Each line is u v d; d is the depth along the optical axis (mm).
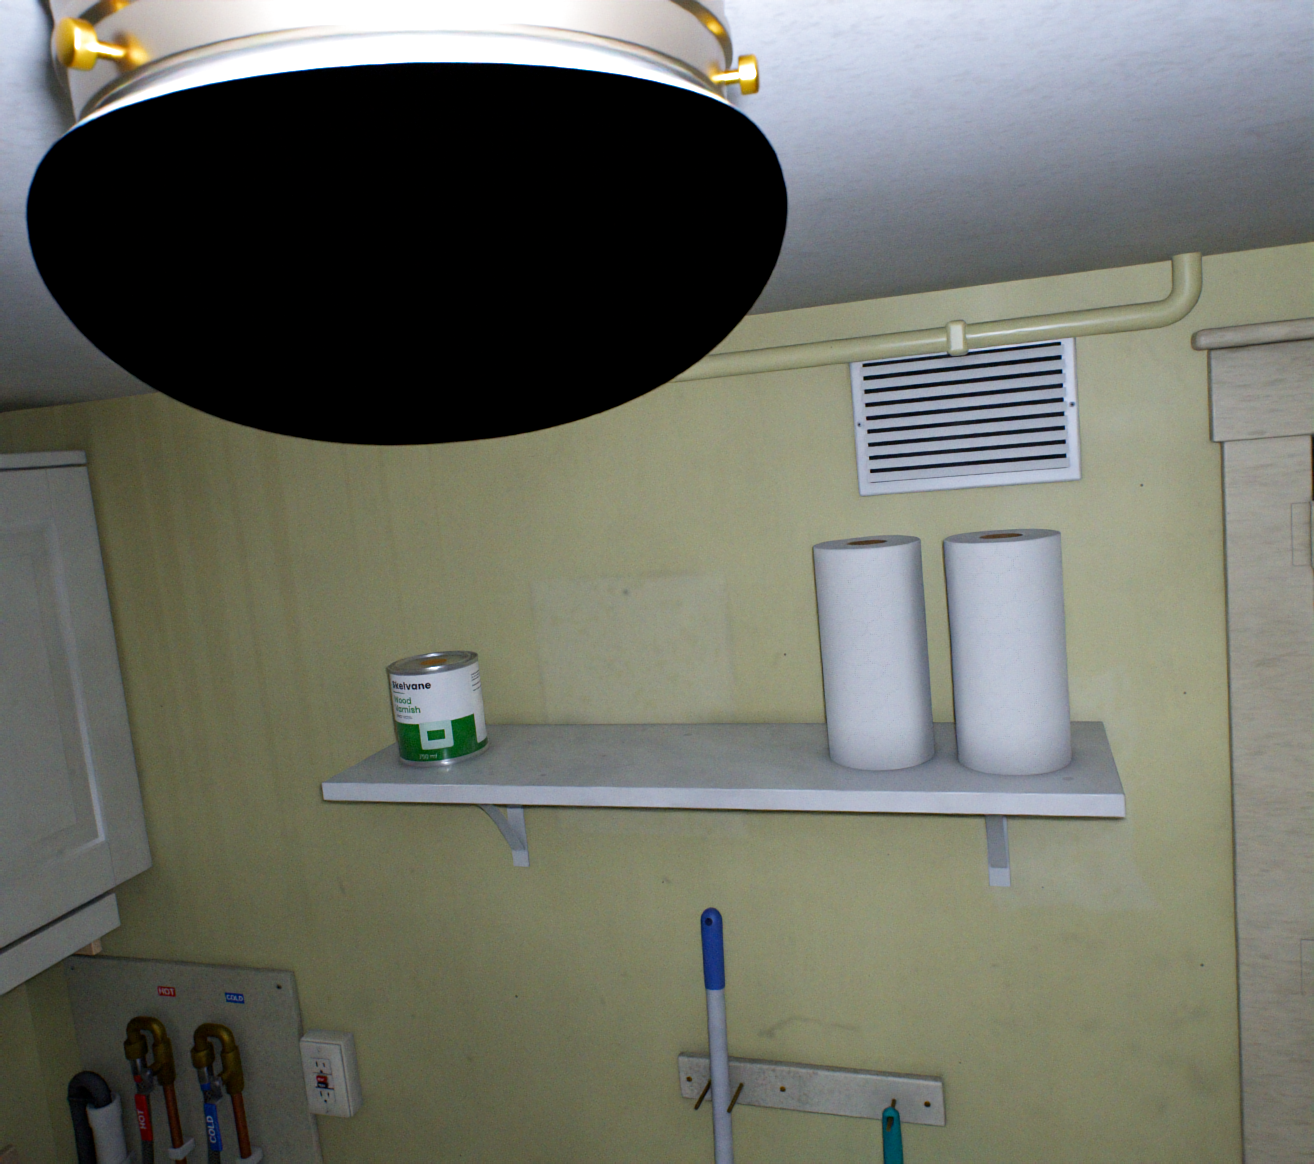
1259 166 647
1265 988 1135
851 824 1269
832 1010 1312
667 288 233
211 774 1555
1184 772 1146
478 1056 1485
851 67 393
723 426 1244
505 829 1376
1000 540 999
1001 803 976
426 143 193
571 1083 1444
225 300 208
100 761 1526
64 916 1463
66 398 1441
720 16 254
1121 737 1160
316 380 227
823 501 1221
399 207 196
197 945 1613
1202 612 1117
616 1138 1435
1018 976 1235
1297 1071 1138
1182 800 1151
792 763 1116
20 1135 1717
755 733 1239
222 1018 1599
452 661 1258
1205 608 1116
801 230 713
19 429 1568
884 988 1287
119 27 214
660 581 1296
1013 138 521
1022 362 1126
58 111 360
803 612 1248
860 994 1297
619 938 1388
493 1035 1471
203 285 207
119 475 1524
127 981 1648
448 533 1376
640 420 1274
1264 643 1085
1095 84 444
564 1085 1448
